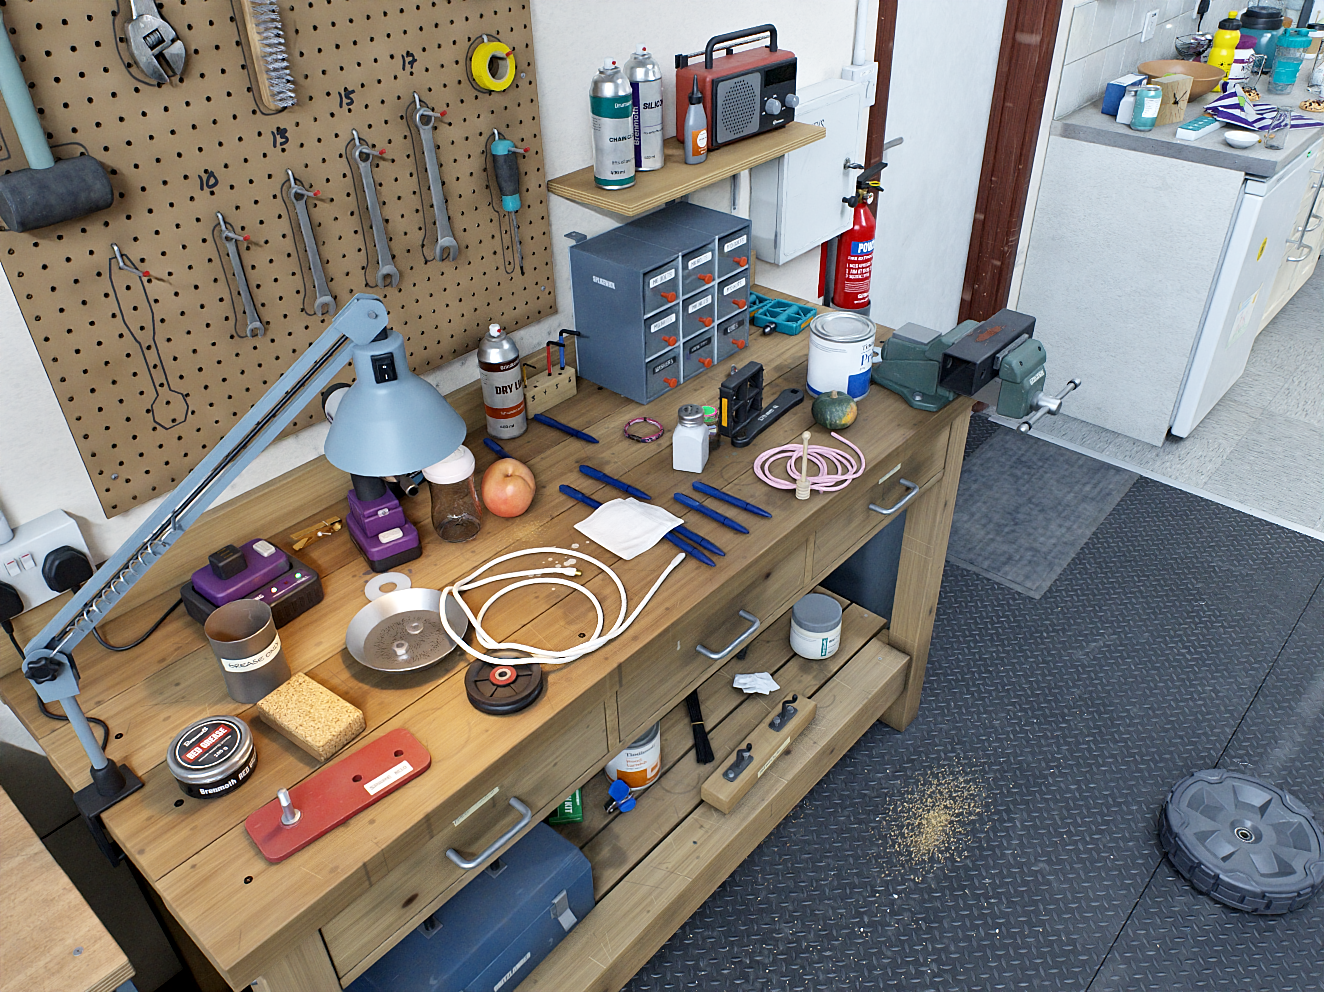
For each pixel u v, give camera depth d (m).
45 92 1.040
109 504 1.258
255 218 1.261
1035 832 2.081
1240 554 2.786
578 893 1.640
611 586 1.348
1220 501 2.982
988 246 3.118
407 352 1.516
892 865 2.026
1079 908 1.940
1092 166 2.980
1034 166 3.034
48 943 1.003
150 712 1.183
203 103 1.162
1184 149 2.793
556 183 1.612
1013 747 2.261
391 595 1.297
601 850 1.796
